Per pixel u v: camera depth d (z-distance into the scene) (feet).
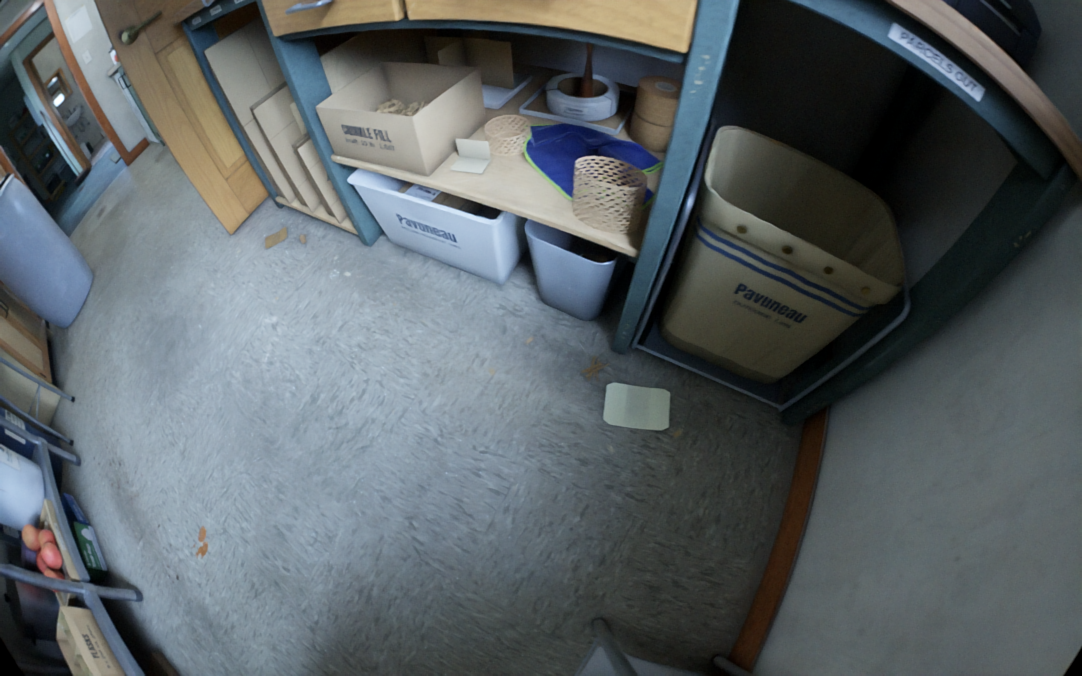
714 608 2.066
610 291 3.268
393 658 1.893
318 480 2.565
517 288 3.451
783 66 2.409
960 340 1.201
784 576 1.885
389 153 2.456
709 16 0.946
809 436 2.537
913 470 1.267
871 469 1.643
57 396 2.565
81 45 2.606
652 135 2.523
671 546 2.338
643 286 2.300
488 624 2.079
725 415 2.820
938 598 0.676
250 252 3.821
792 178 2.166
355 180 3.016
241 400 2.878
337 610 2.047
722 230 1.875
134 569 1.794
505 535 2.416
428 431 2.801
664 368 3.042
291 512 2.411
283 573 2.142
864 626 0.995
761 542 2.285
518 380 3.012
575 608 2.141
